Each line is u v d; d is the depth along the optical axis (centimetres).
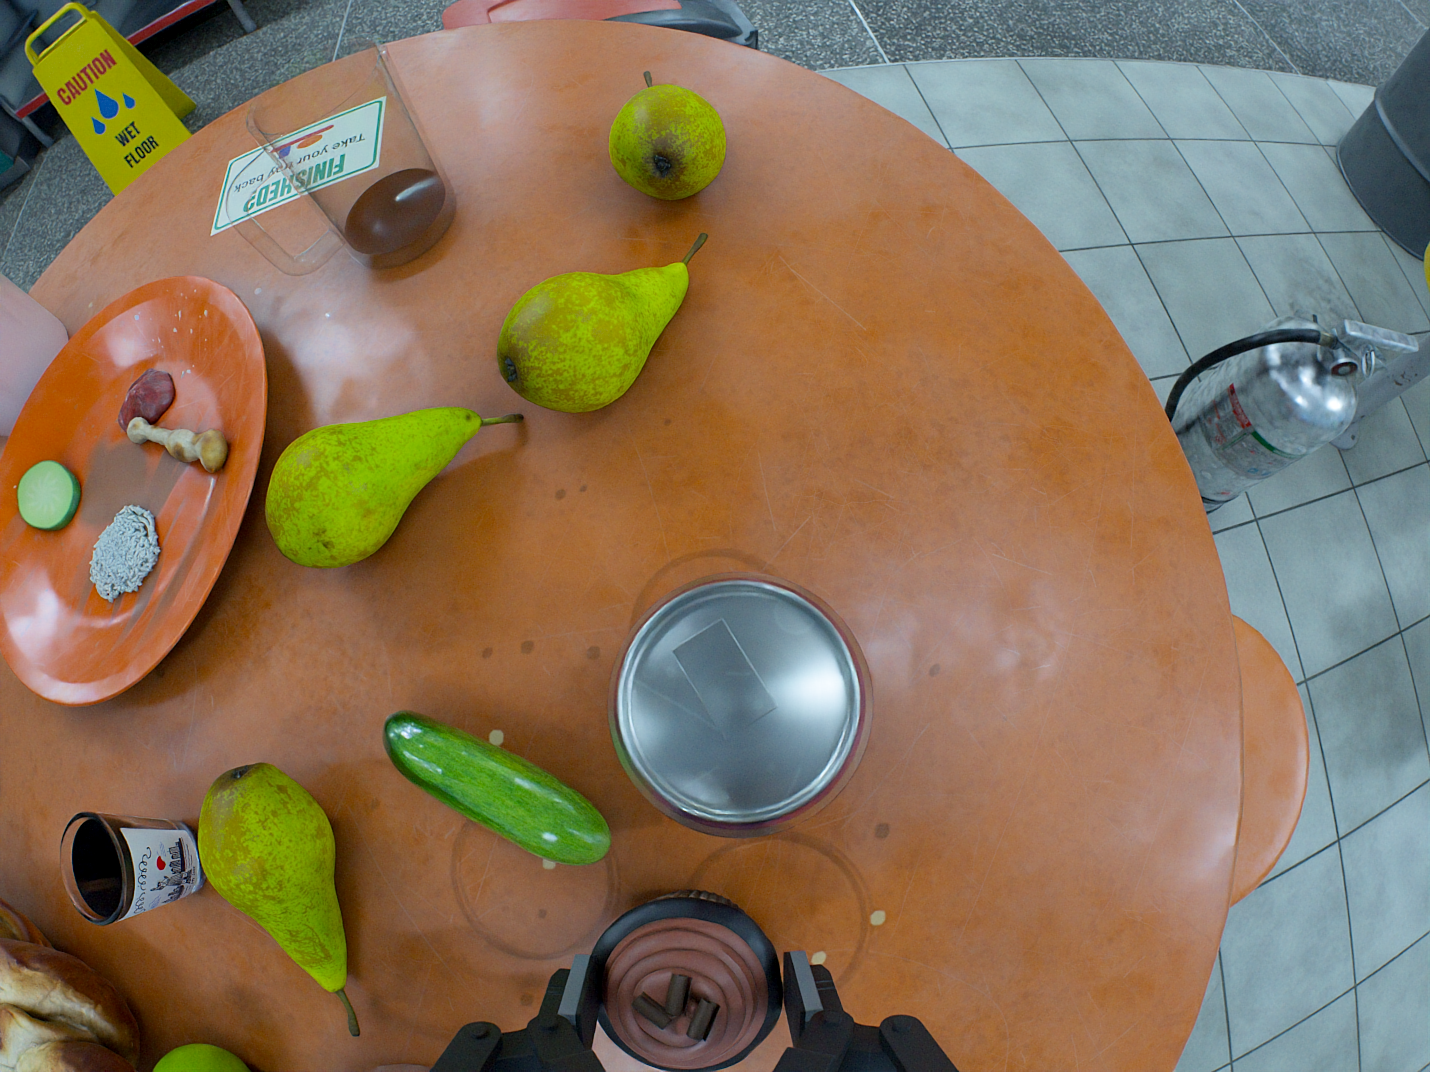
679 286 29.9
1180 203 124.2
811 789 14.5
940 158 33.9
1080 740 24.9
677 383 30.3
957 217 32.6
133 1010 21.8
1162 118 132.7
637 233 33.0
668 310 29.2
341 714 26.4
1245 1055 75.2
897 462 28.8
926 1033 14.9
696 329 31.1
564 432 29.8
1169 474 28.1
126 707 26.6
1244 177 127.1
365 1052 21.9
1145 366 112.3
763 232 32.7
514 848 24.6
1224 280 118.0
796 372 30.2
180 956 22.9
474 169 35.1
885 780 25.0
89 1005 18.6
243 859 19.3
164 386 30.7
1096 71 137.8
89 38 101.0
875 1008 22.3
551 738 25.9
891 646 26.5
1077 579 26.9
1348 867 83.1
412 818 25.0
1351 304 116.1
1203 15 148.6
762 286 31.7
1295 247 120.8
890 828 24.4
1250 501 103.9
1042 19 144.5
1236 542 101.8
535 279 32.4
